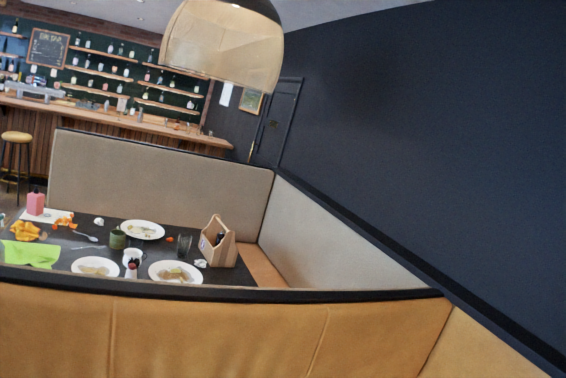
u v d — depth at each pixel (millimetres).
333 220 2156
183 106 6607
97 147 2370
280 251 2720
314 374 1026
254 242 3156
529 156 1170
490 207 1304
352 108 2336
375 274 1722
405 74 1895
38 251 1438
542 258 1061
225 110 5483
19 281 646
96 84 5812
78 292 705
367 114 2175
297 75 3231
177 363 812
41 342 652
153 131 4005
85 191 2417
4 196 3278
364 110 2210
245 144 4270
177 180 2689
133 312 732
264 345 907
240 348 875
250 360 904
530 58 1191
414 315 1156
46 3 4669
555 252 1020
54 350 669
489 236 1286
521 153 1204
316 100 2817
